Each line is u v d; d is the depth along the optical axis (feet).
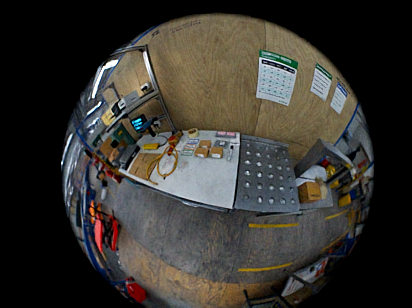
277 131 2.352
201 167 2.013
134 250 2.590
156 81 1.215
